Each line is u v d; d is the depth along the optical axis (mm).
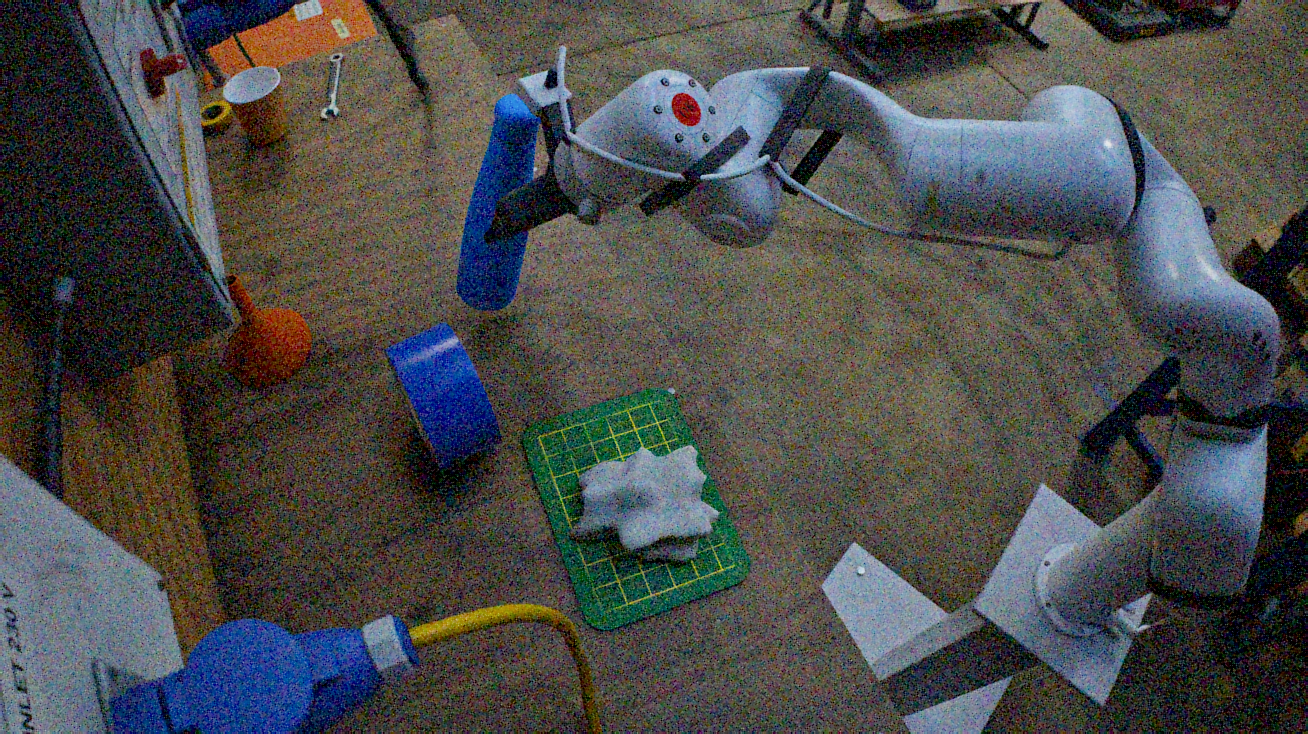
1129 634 799
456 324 879
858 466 1773
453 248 940
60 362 426
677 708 672
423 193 989
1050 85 2745
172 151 512
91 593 333
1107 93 2782
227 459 768
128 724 286
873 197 2265
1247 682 1502
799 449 1788
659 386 853
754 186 534
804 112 528
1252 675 1512
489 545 743
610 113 524
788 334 1962
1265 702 1471
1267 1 3953
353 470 774
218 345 843
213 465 762
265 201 970
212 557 709
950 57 2759
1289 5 4053
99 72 362
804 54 2658
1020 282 2131
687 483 736
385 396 823
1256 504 484
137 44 468
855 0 2480
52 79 342
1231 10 3392
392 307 887
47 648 268
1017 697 1492
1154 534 565
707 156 514
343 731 635
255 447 778
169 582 558
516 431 812
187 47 707
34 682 245
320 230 946
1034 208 455
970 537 1691
